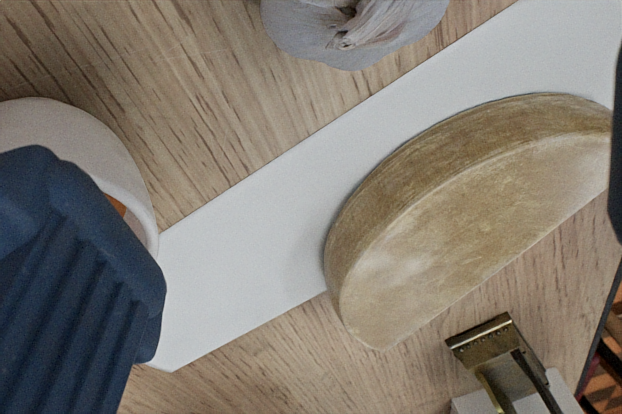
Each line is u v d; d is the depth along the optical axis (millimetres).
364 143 201
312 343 321
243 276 251
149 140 180
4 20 140
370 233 204
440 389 433
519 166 187
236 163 196
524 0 167
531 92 198
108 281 80
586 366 463
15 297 64
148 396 331
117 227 81
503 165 185
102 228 78
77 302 74
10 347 62
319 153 200
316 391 381
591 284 338
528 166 187
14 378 63
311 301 283
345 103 185
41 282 68
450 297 240
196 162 191
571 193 201
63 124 134
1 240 69
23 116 132
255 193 210
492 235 211
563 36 181
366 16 106
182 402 349
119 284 83
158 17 148
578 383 498
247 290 260
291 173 205
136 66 158
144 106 169
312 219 229
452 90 189
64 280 72
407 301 237
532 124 184
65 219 74
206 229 220
